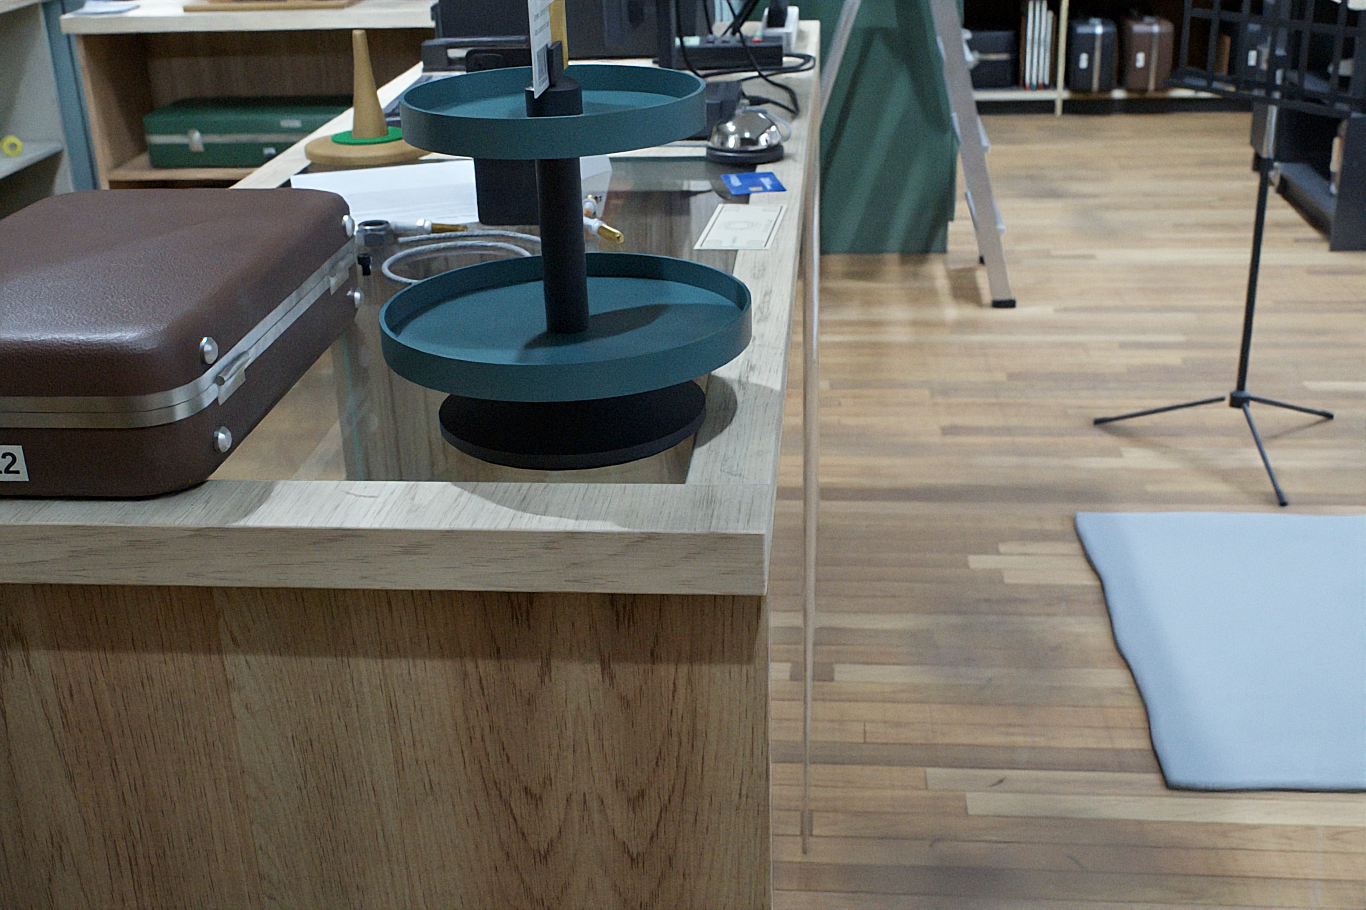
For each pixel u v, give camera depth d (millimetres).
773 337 1146
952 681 2503
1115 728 2365
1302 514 3023
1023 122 6553
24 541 894
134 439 891
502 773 943
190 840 985
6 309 927
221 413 939
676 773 931
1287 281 4403
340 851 977
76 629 931
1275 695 2424
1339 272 4466
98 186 4396
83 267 1007
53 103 4270
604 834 953
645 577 865
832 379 3791
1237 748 2290
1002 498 3134
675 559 859
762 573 858
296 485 925
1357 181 4573
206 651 929
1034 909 1992
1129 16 6644
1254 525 2963
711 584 863
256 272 1001
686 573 862
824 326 4166
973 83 6718
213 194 1184
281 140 3949
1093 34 6441
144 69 4208
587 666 908
